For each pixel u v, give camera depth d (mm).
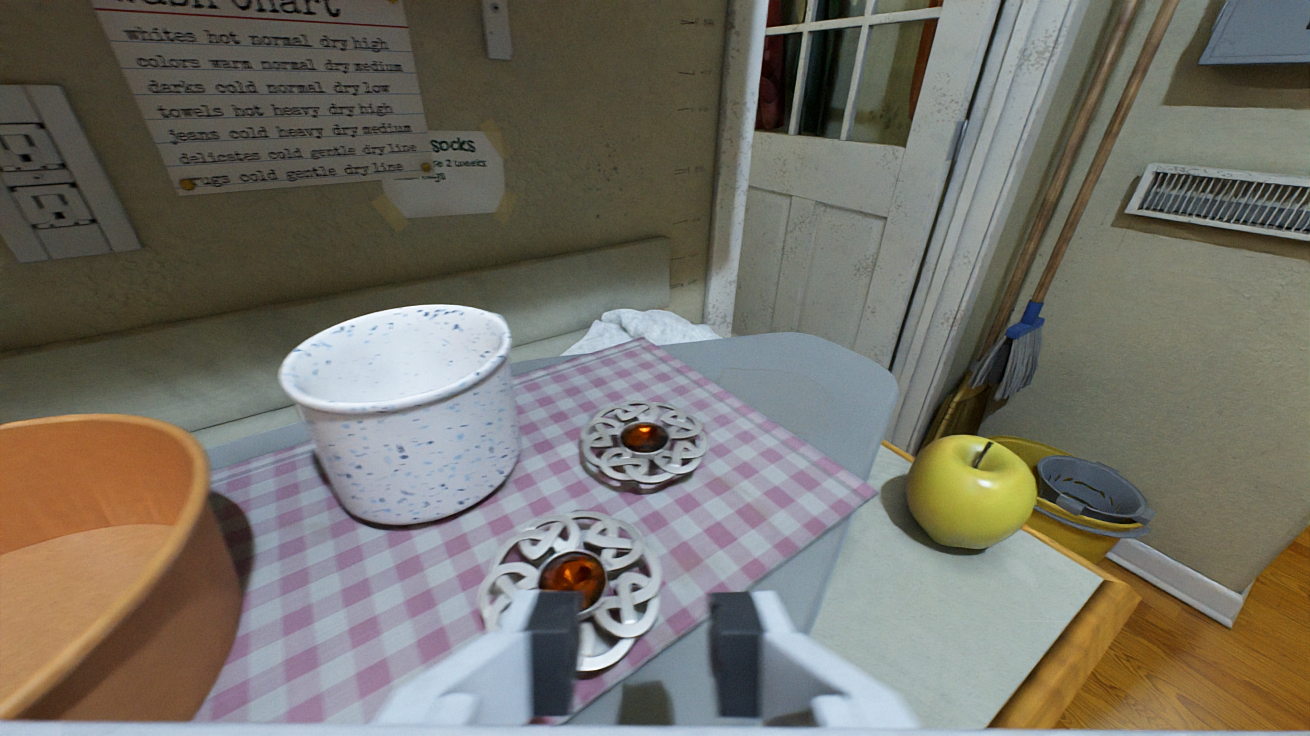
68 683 127
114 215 369
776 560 227
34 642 183
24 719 119
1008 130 1107
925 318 1372
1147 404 1253
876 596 305
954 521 310
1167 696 1081
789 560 228
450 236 514
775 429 311
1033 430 1491
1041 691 258
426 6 422
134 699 145
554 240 581
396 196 470
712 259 719
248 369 447
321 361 247
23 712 115
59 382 381
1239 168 1029
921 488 326
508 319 570
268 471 275
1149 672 1125
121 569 210
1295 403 1049
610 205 602
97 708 135
